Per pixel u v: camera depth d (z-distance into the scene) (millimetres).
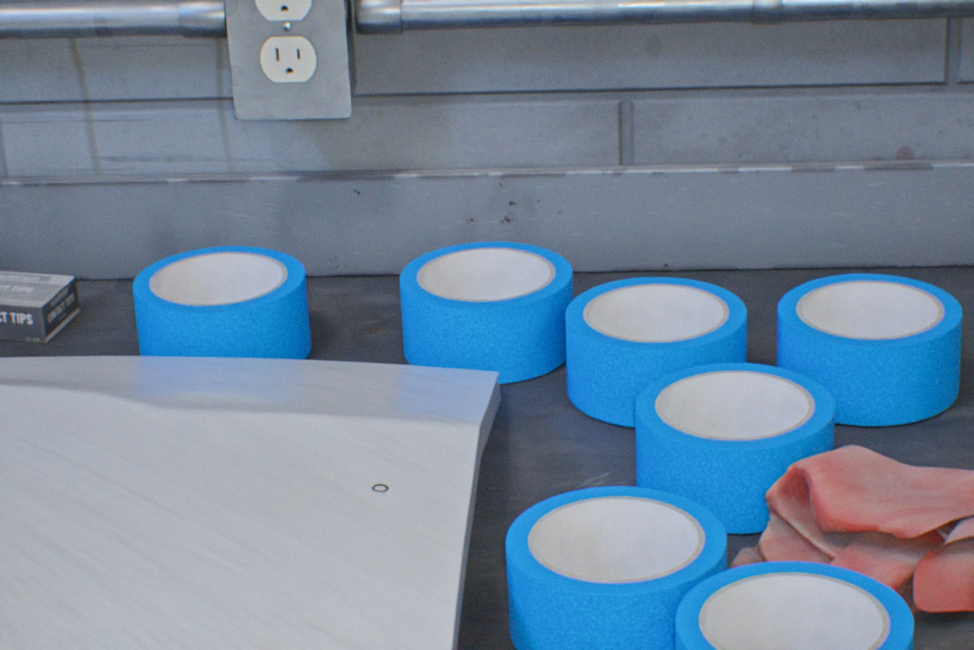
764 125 1468
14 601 1022
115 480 1120
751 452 1159
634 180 1473
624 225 1486
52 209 1505
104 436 1166
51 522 1082
